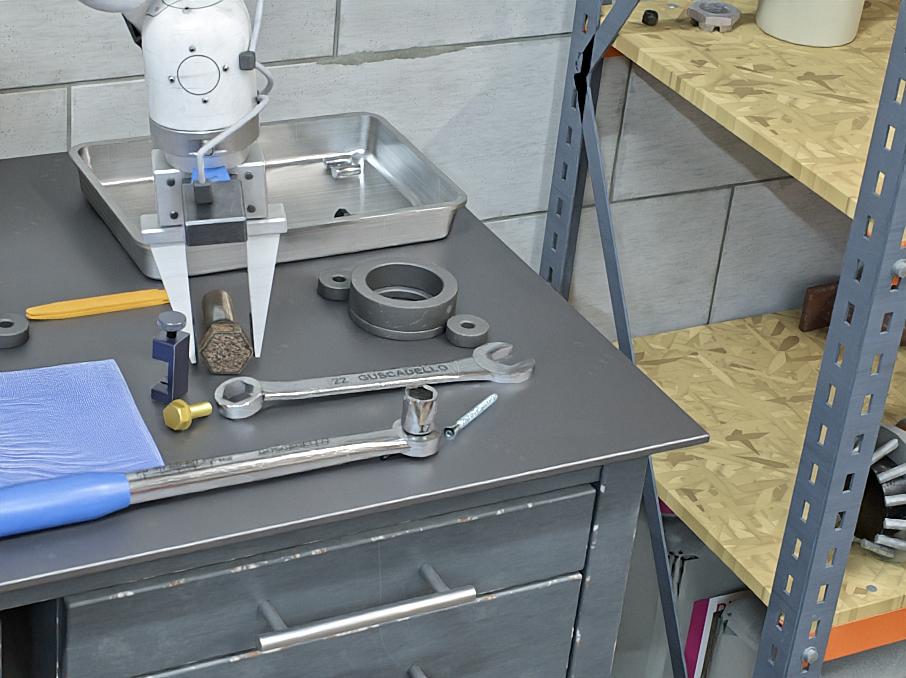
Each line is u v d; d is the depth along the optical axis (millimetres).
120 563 1319
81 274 1639
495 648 1575
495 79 2027
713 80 1869
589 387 1564
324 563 1447
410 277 1653
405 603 1449
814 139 1773
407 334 1595
